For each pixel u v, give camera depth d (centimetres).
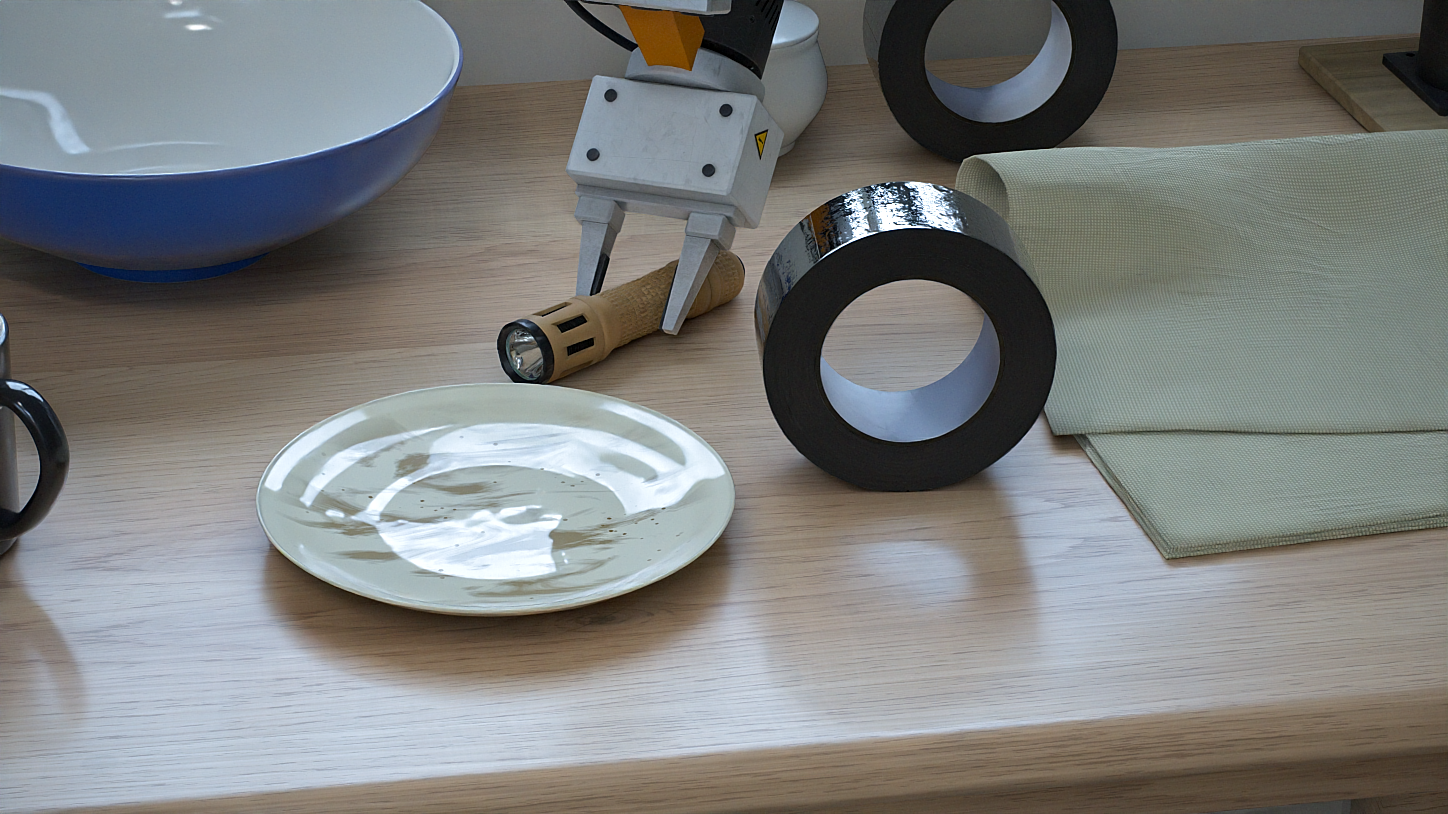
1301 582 147.5
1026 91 186.7
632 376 163.5
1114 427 157.9
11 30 181.4
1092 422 158.4
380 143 164.2
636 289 165.5
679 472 152.6
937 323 168.9
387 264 173.9
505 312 169.3
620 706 138.2
